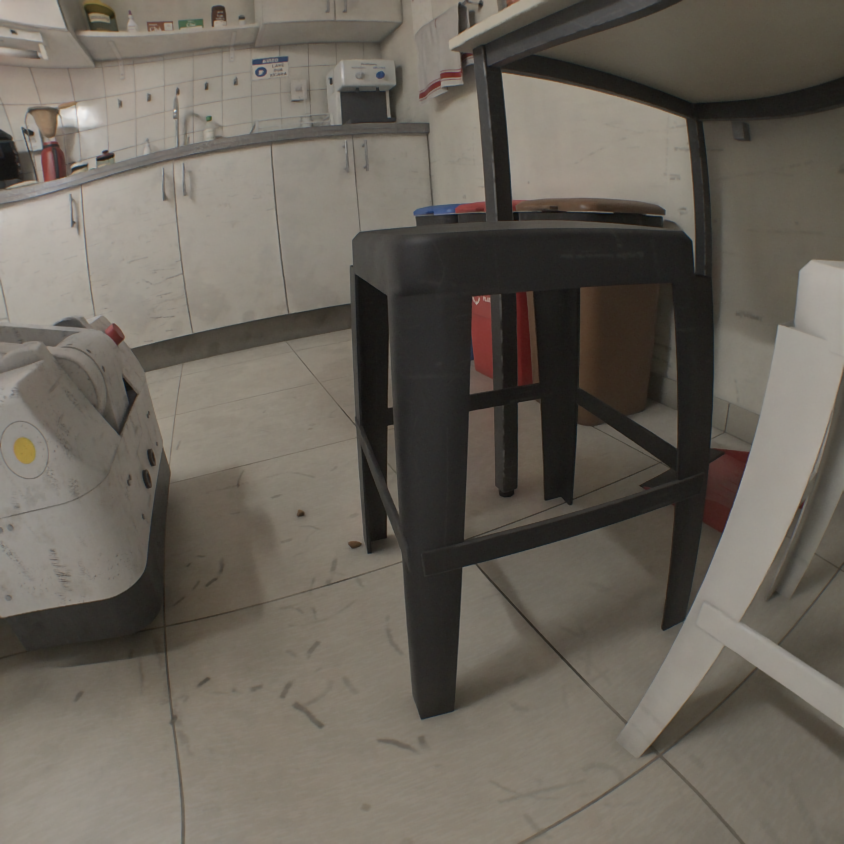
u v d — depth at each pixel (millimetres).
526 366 1314
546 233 344
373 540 759
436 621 416
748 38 416
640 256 367
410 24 1778
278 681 504
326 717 458
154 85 1717
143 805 324
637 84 692
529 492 857
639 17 342
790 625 467
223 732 425
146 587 526
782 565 488
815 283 198
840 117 546
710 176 848
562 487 820
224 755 395
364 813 342
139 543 535
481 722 445
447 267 331
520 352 1290
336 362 1688
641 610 567
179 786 347
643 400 1123
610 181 1135
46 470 402
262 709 463
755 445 254
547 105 1242
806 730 336
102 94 1618
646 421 1084
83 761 358
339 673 519
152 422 816
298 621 600
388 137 1878
